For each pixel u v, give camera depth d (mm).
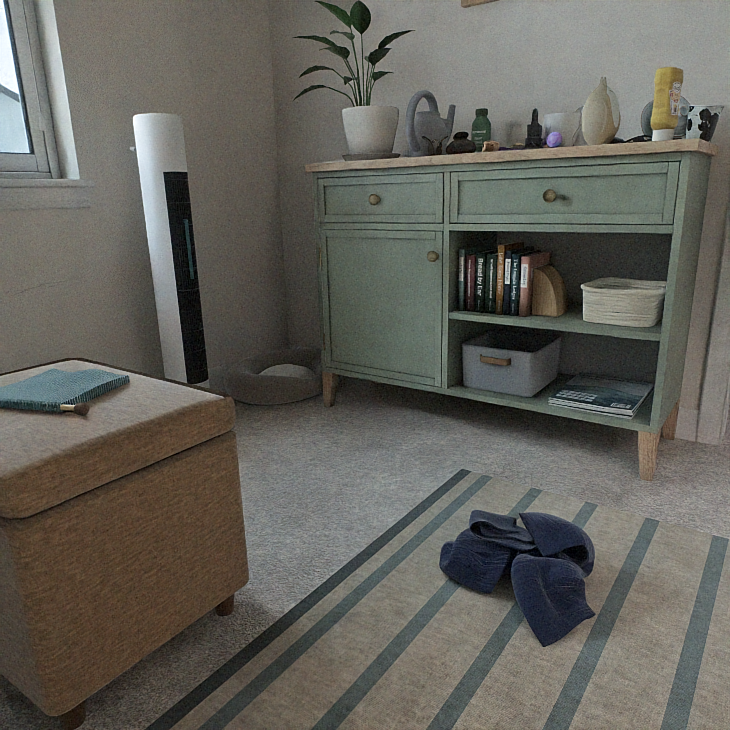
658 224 1352
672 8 1508
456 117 1904
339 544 1252
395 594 1083
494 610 1035
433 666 916
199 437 900
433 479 1526
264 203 2348
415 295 1752
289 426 1903
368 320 1874
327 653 948
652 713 825
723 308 1590
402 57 1961
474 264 1663
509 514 1342
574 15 1640
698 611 1020
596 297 1493
